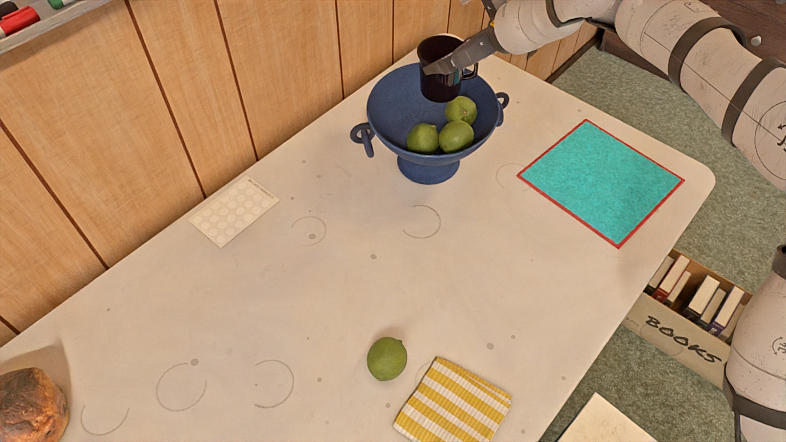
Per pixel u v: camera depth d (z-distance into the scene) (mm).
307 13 1107
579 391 1661
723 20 500
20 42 657
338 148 1227
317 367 929
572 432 913
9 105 761
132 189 1008
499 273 1041
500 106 1134
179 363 929
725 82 463
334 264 1049
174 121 1001
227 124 1104
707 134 2316
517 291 1019
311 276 1033
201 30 937
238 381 912
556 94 1342
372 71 1389
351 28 1236
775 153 423
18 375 818
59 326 966
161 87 940
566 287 1025
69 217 939
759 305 488
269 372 922
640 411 1627
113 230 1025
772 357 465
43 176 858
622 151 1228
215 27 956
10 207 843
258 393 901
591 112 1306
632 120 2360
